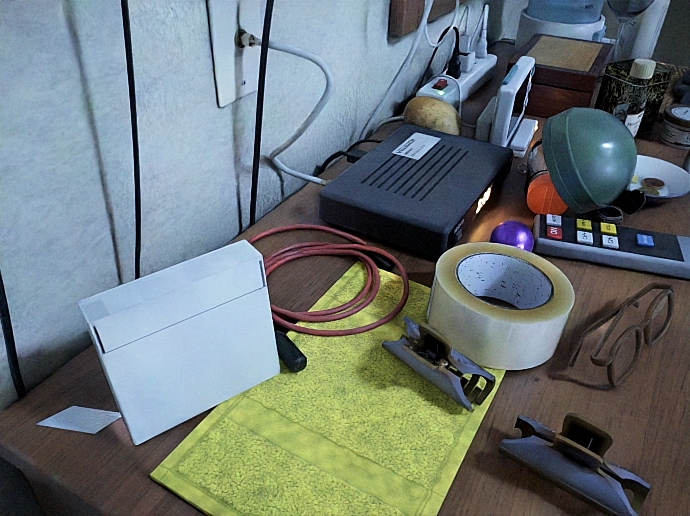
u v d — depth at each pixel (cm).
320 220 65.3
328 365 46.9
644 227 65.5
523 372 47.3
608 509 35.9
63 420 42.5
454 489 38.7
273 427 41.9
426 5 69.8
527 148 81.6
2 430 41.8
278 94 64.7
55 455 40.2
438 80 90.8
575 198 62.2
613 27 192.2
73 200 45.5
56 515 47.9
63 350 49.3
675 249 58.5
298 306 53.3
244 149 62.4
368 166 67.0
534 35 100.9
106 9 42.8
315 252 59.5
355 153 72.9
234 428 41.8
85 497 37.8
